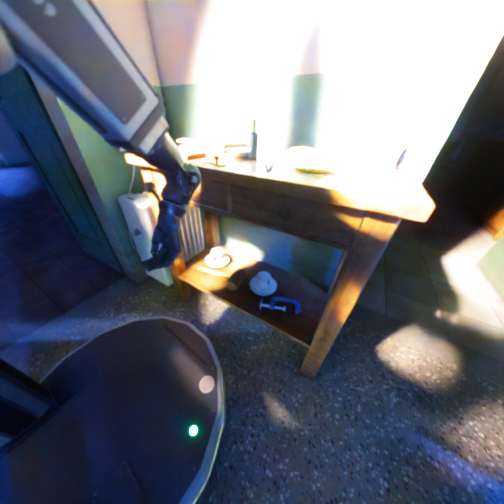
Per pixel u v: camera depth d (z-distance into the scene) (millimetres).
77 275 1354
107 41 241
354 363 898
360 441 678
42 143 996
